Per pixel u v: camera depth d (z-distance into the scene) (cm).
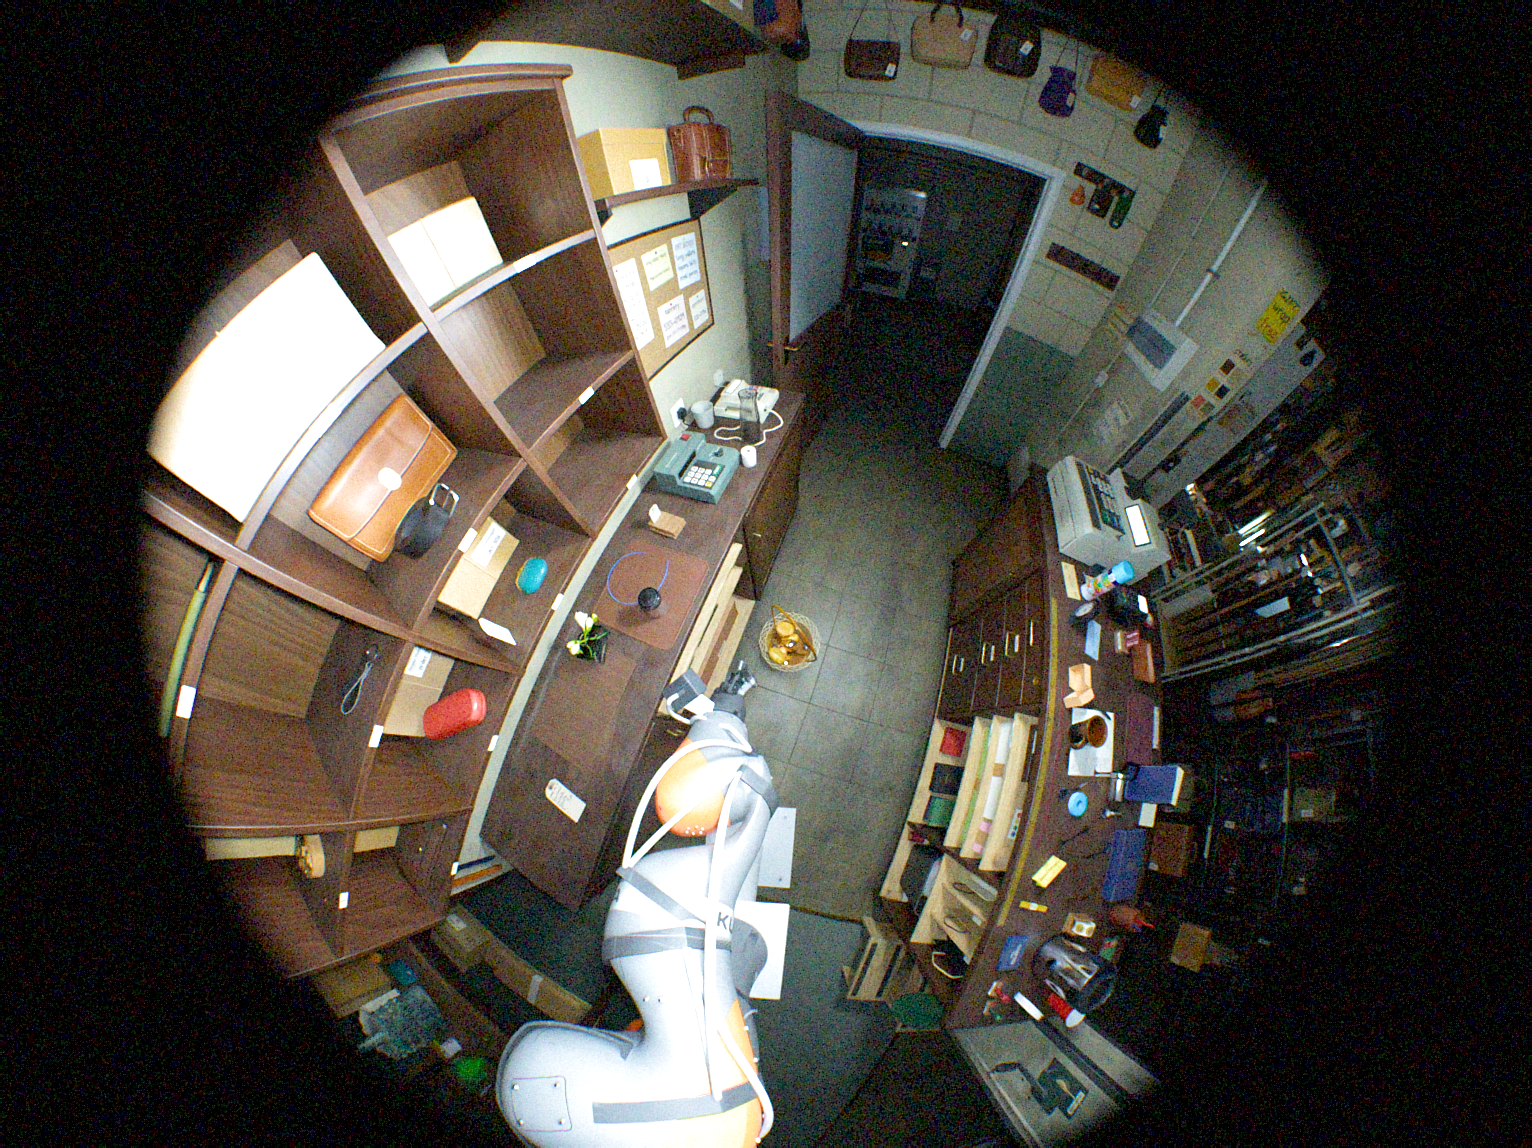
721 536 96.5
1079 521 80.8
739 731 47.6
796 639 165.7
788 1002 84.8
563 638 83.5
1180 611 120.5
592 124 23.3
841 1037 70.6
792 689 162.1
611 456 64.2
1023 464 189.1
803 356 147.5
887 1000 69.2
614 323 41.5
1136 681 67.7
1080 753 61.5
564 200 22.0
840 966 94.7
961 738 133.5
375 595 24.3
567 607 86.2
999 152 54.3
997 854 64.1
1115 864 42.4
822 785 140.5
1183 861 54.9
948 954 58.7
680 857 25.7
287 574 10.0
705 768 37.3
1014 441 200.7
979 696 111.2
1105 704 66.4
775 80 42.9
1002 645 107.3
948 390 277.2
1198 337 41.3
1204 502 115.5
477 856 54.7
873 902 111.3
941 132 56.9
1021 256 97.3
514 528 57.1
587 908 107.1
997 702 98.1
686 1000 12.8
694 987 13.3
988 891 67.5
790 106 38.4
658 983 13.7
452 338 30.6
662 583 90.0
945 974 50.1
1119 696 66.7
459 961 55.3
